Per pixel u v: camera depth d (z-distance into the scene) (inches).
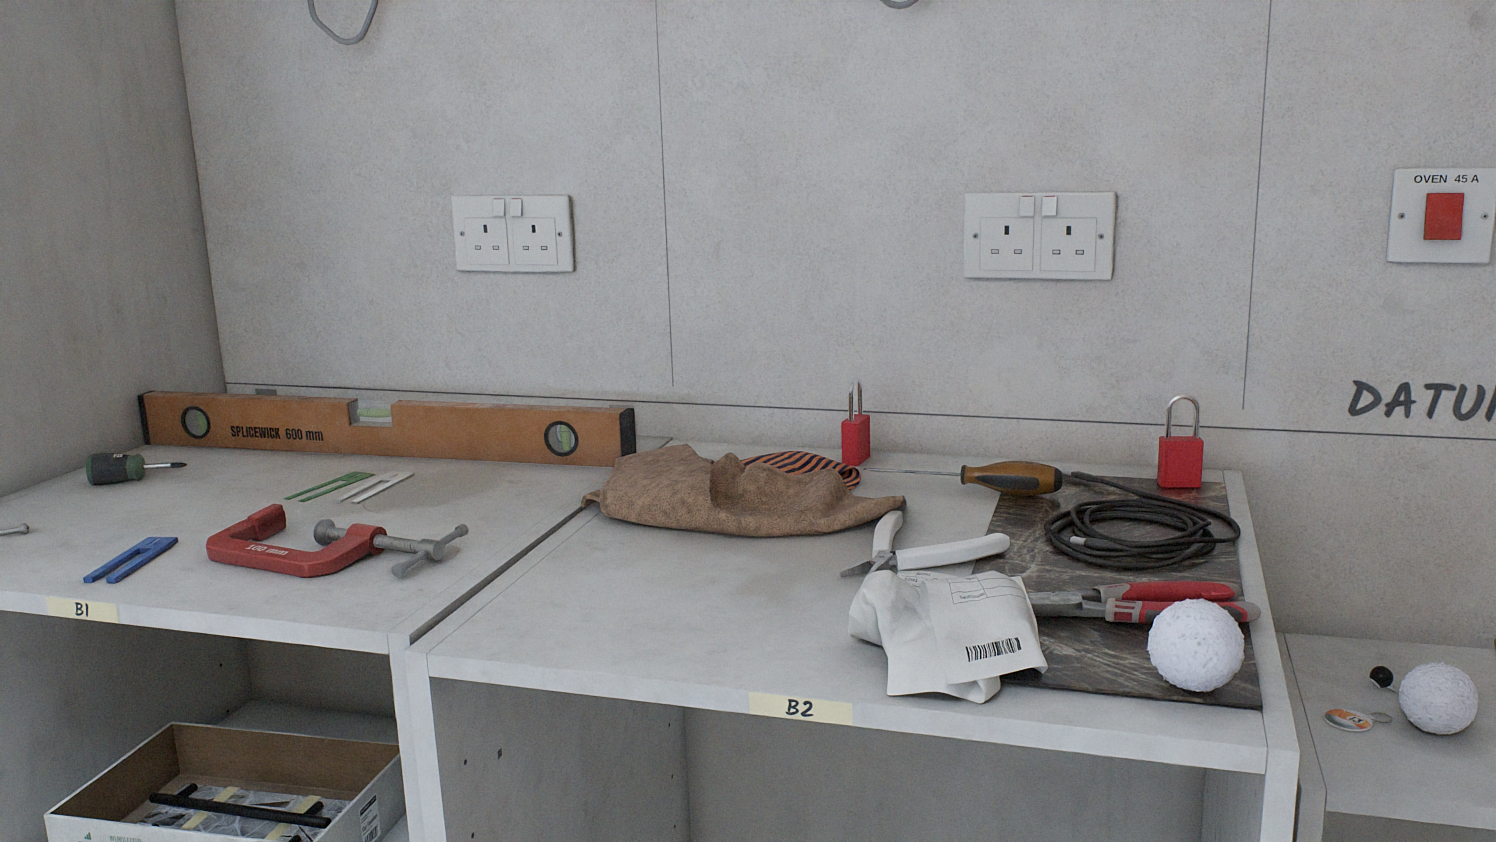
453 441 54.47
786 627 37.25
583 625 37.87
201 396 57.44
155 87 58.42
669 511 45.10
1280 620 51.49
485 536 45.13
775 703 33.41
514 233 56.69
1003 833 54.87
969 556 41.22
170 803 54.30
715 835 59.25
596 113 54.70
